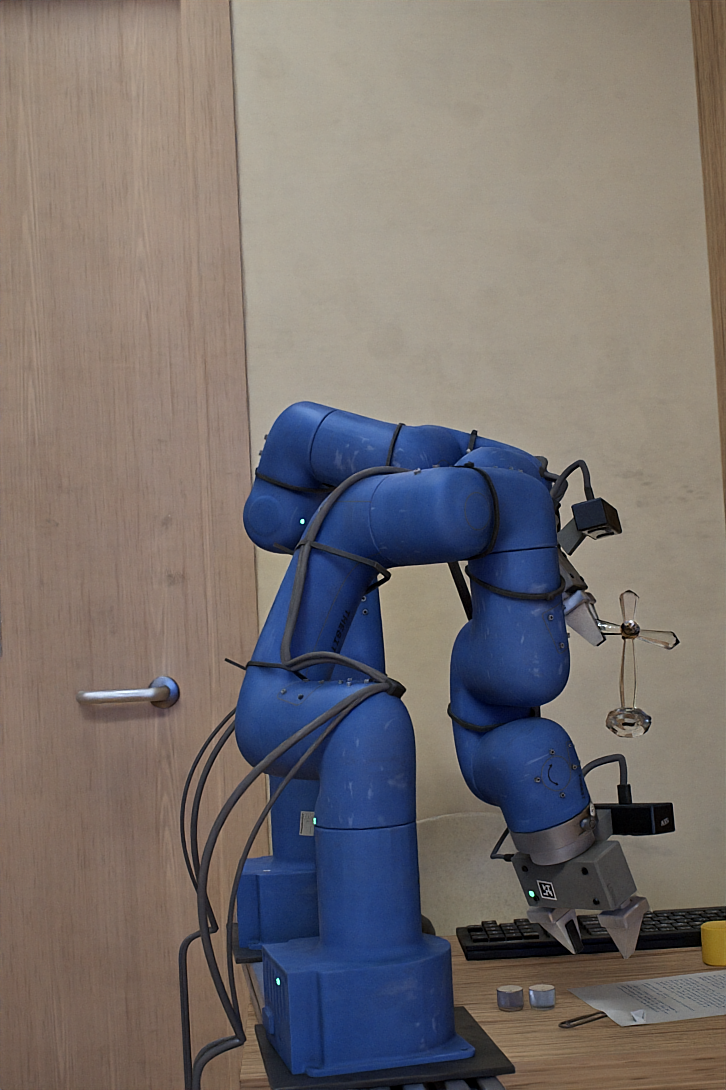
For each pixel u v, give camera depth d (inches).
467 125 94.73
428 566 93.31
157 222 96.64
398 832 44.88
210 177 93.42
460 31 95.01
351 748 44.60
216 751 60.53
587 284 94.57
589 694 93.35
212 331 92.97
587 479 56.86
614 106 95.19
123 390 96.04
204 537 94.63
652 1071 49.41
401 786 45.06
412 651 93.02
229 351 92.96
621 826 52.68
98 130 96.77
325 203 94.12
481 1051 44.44
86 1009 94.09
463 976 61.22
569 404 94.16
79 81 96.87
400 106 94.61
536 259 94.51
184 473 95.95
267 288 93.72
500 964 62.96
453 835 90.03
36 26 96.92
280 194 94.03
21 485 95.48
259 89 94.29
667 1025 52.46
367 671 45.81
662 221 94.96
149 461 95.89
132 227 96.56
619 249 94.76
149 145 96.86
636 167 95.06
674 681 93.61
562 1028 52.85
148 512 95.74
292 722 46.23
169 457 95.96
